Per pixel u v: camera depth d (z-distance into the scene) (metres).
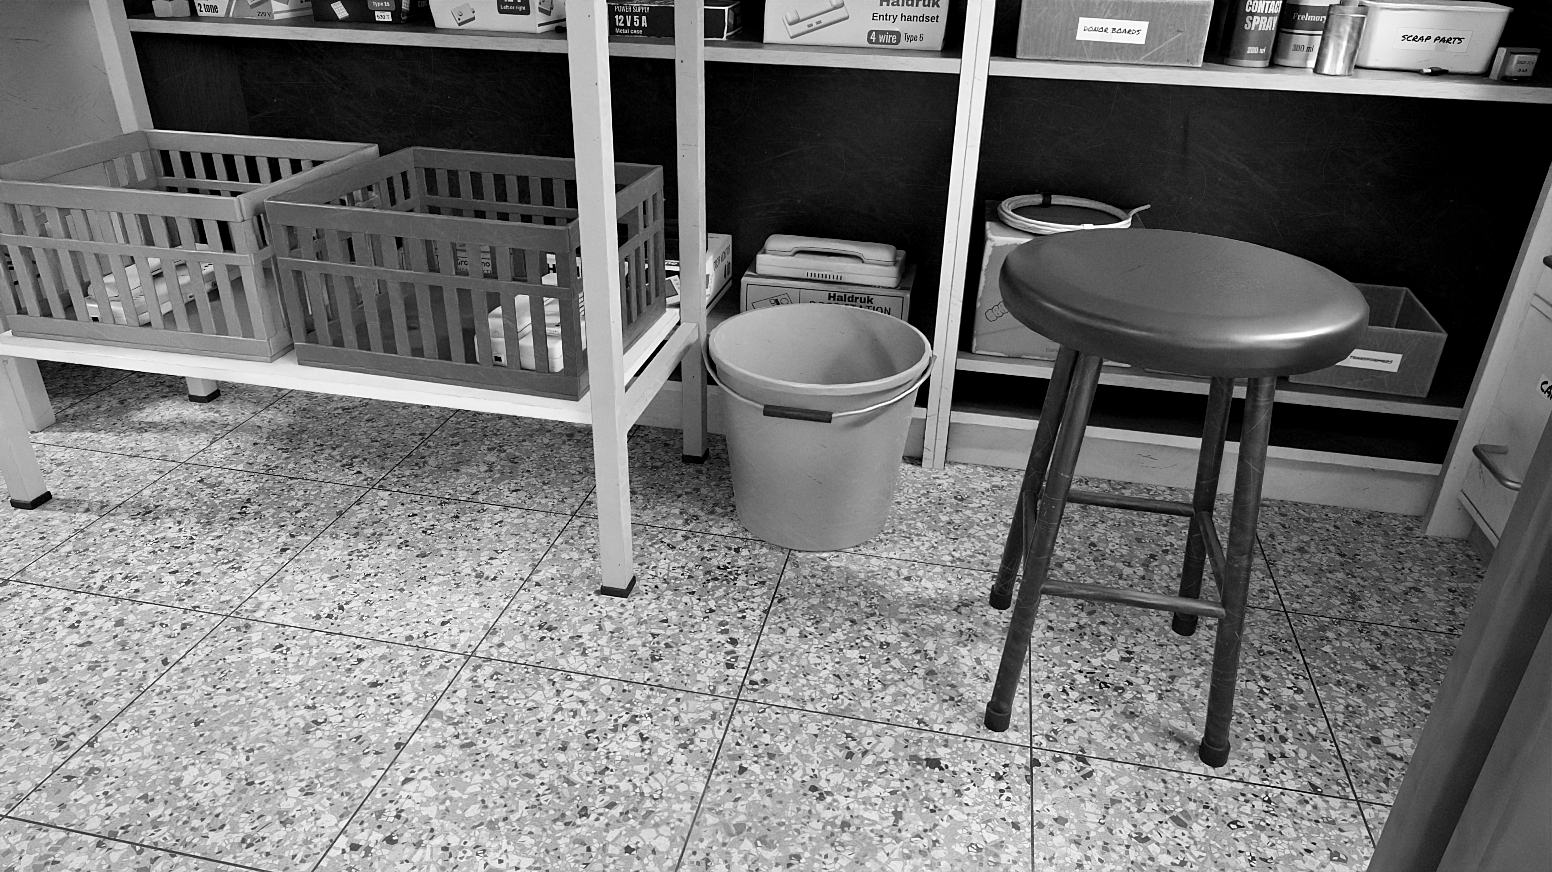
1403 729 1.061
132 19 1.484
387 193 1.358
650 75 1.602
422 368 1.193
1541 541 0.210
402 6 1.479
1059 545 1.355
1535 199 1.423
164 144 1.468
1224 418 1.045
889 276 1.488
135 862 0.885
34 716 1.038
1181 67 1.245
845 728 1.046
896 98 1.541
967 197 1.348
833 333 1.436
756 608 1.221
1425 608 1.248
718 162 1.640
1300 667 1.146
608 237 1.037
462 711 1.057
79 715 1.040
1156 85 1.459
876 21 1.340
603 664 1.126
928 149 1.563
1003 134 1.531
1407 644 1.186
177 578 1.251
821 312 1.428
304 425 1.616
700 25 1.266
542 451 1.556
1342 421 1.480
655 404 1.618
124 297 1.238
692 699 1.080
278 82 1.738
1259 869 0.902
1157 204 1.529
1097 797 0.972
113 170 1.418
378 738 1.020
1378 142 1.432
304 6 1.563
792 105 1.577
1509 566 0.218
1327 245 1.505
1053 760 1.013
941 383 1.475
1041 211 1.506
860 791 0.972
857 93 1.549
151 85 1.570
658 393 1.609
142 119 1.486
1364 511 1.449
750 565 1.300
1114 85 1.470
